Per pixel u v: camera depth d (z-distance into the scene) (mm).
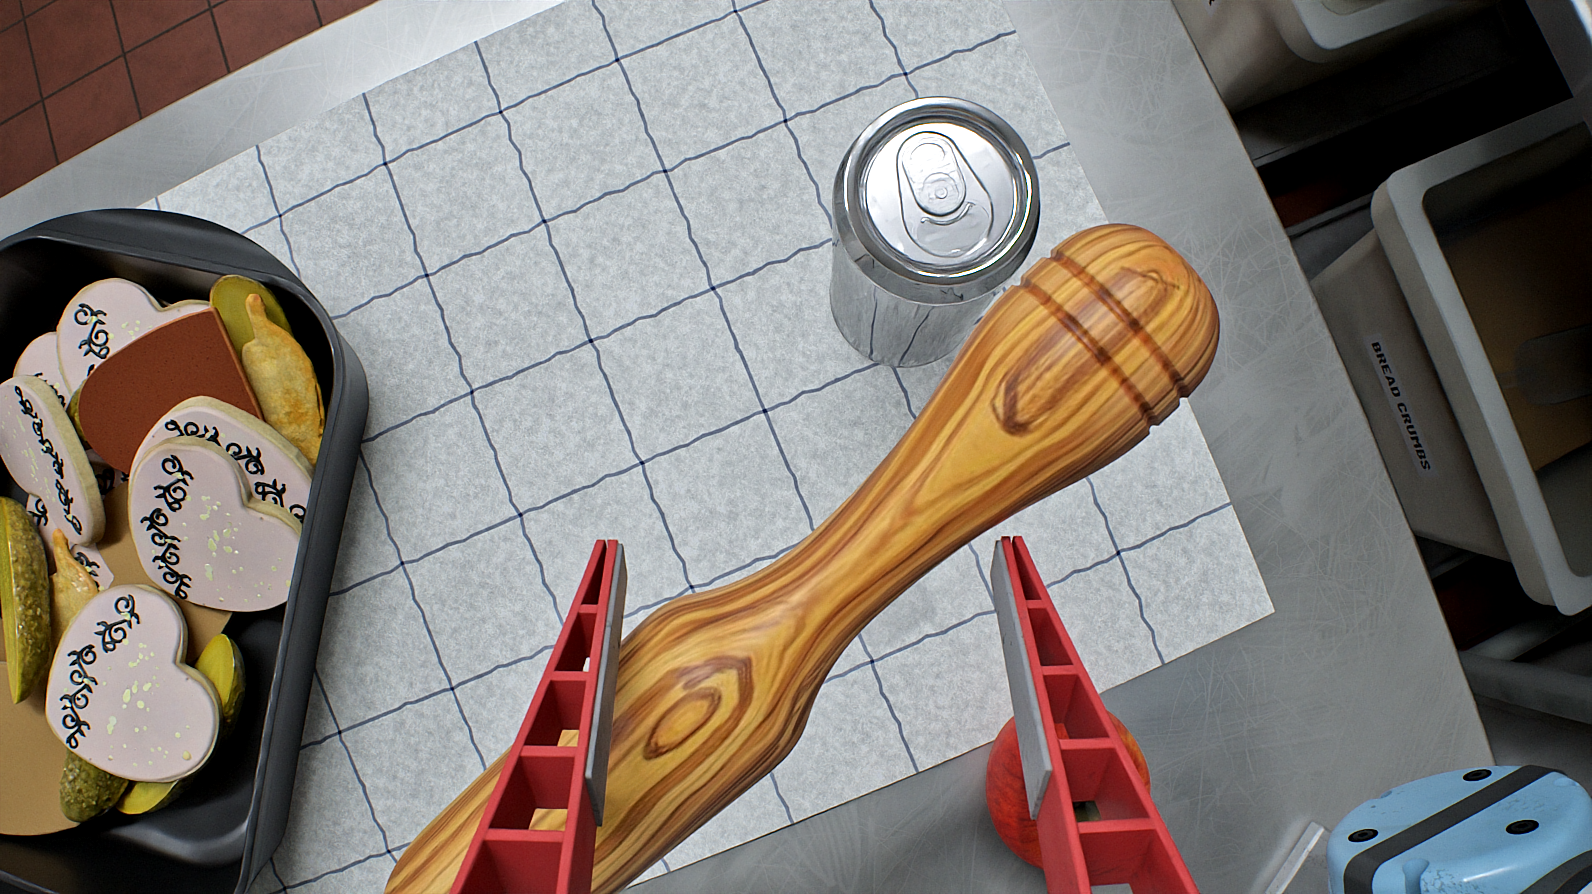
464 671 499
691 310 508
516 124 516
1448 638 494
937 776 495
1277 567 498
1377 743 492
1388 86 1314
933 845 493
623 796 198
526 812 174
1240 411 504
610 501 503
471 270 511
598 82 516
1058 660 191
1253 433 503
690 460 504
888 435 503
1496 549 992
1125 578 496
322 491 445
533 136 515
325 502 459
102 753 444
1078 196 508
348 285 512
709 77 515
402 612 502
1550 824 293
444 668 499
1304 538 499
